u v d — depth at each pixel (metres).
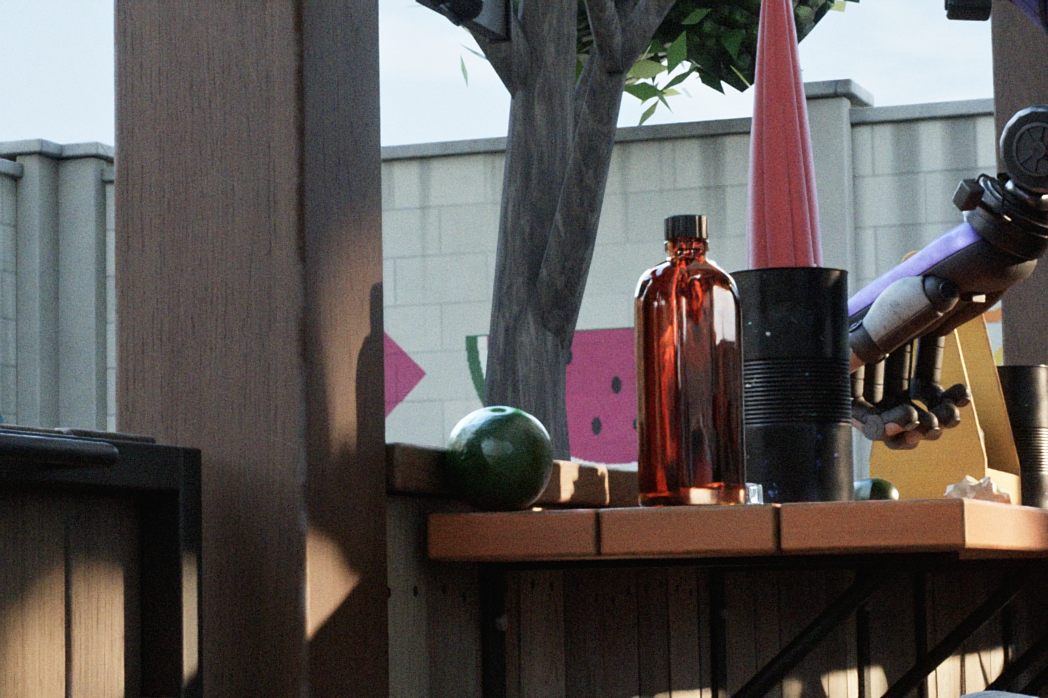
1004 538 1.982
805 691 3.017
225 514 1.819
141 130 1.865
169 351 1.843
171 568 1.762
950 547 1.857
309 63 1.844
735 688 2.765
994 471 2.965
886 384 2.691
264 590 1.805
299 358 1.811
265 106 1.835
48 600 1.661
